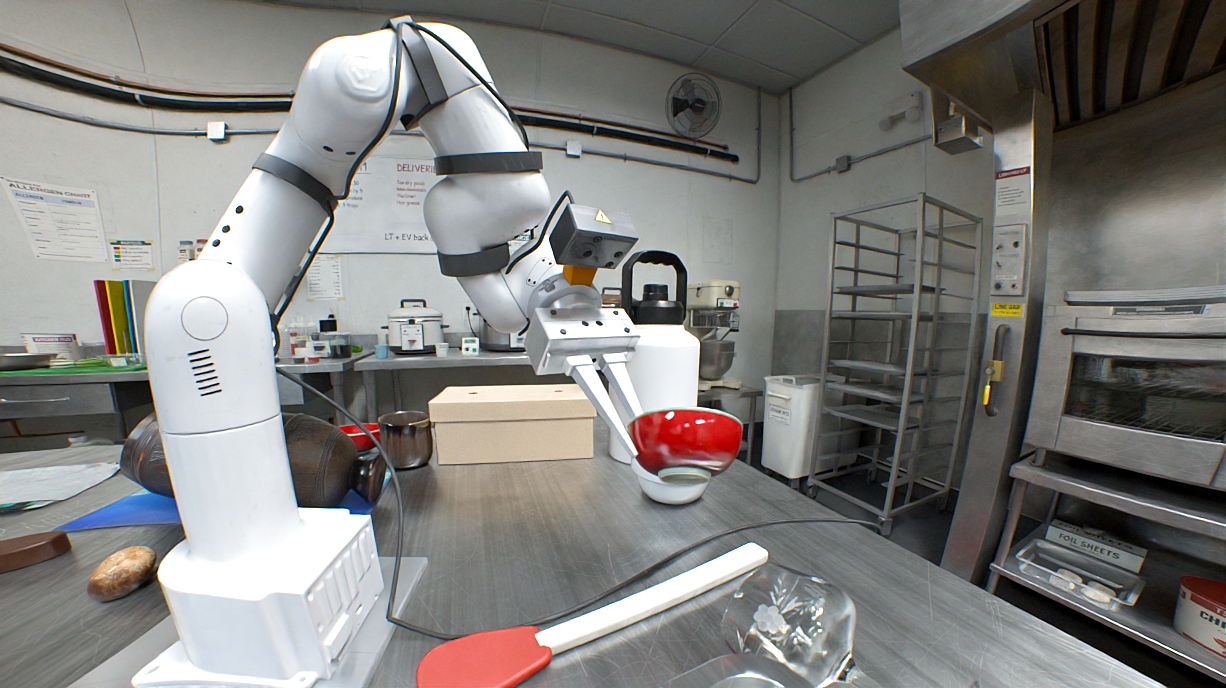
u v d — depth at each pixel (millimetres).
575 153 2550
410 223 2299
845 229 2656
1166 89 1066
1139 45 1069
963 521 1345
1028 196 1063
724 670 151
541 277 374
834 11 1981
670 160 2844
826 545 404
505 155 319
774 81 2877
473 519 459
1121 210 1224
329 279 2188
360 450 635
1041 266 1134
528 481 575
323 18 1866
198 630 183
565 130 2541
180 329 176
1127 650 977
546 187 366
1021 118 1037
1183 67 1050
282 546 232
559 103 2493
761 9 2064
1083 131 1205
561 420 655
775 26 2210
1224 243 1053
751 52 2527
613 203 2748
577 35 2415
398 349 1970
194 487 191
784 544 411
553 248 340
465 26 2183
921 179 2077
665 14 2185
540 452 657
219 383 194
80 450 554
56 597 251
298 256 323
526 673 237
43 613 238
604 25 2311
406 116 319
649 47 2548
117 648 211
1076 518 1404
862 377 2611
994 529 1302
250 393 213
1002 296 1194
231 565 203
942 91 1125
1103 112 1169
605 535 434
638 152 2747
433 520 451
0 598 254
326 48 210
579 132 2576
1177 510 790
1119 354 876
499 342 2141
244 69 1767
